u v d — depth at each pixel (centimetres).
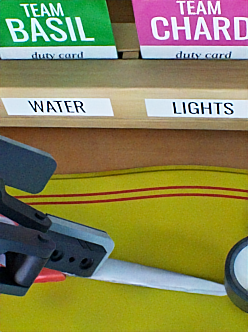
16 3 49.3
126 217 50.8
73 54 53.0
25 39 52.3
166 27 49.5
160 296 47.3
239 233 48.9
